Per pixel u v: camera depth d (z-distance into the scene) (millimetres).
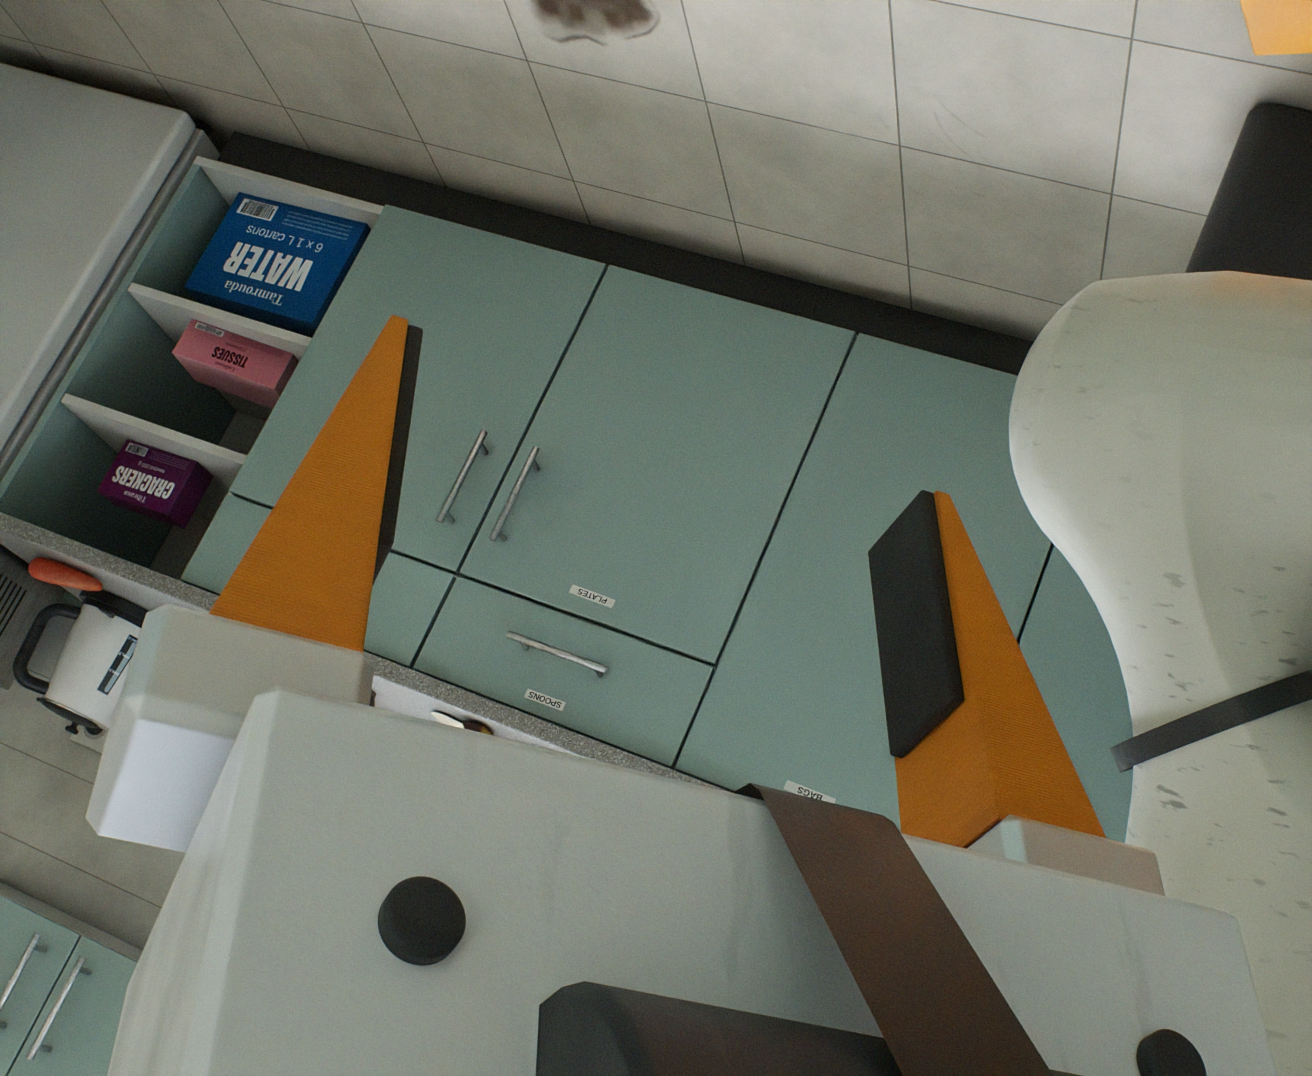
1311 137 1775
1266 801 473
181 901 127
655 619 2348
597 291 2604
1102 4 1778
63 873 2916
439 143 2710
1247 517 481
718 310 2544
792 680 2269
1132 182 2038
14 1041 2486
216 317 2767
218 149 3104
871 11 1948
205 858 118
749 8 2040
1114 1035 129
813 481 2389
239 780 111
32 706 3072
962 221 2275
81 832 2942
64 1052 2463
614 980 113
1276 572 481
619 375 2531
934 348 2521
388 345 173
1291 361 479
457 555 2457
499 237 2687
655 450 2463
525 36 2309
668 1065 91
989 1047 104
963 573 191
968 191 2203
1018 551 2281
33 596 2949
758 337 2509
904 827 184
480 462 2516
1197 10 1727
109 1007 2478
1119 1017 131
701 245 2654
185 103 2979
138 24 2771
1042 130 2019
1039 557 2271
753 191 2434
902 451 2380
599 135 2472
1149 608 502
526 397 2548
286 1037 100
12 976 2484
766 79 2162
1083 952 133
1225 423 484
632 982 113
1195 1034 133
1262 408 479
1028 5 1827
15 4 2899
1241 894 476
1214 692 483
